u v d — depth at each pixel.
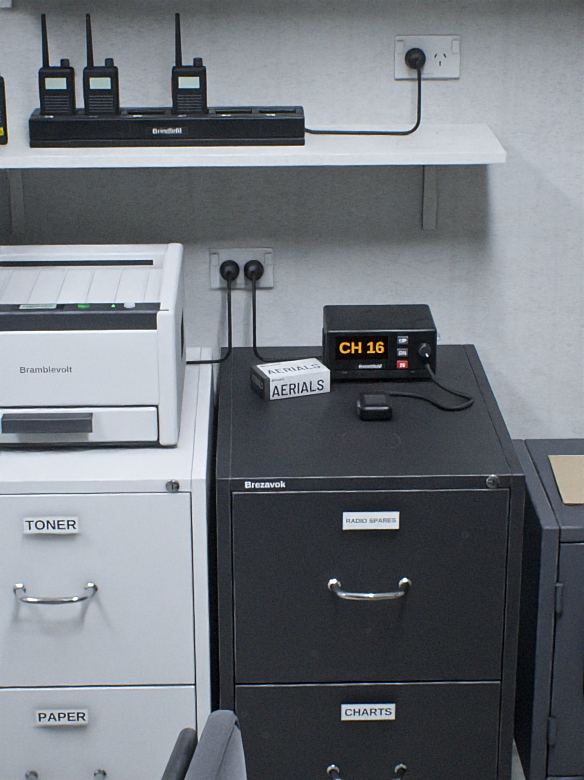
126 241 3.080
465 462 2.616
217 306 3.126
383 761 2.739
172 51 2.964
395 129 2.974
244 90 2.990
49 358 2.607
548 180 3.060
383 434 2.727
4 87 2.830
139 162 2.786
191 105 2.852
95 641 2.651
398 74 2.977
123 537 2.591
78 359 2.609
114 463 2.617
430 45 2.961
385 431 2.739
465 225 3.085
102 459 2.632
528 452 3.165
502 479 2.573
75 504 2.570
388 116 3.013
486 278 3.121
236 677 2.680
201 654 2.664
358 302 3.130
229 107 2.906
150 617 2.639
